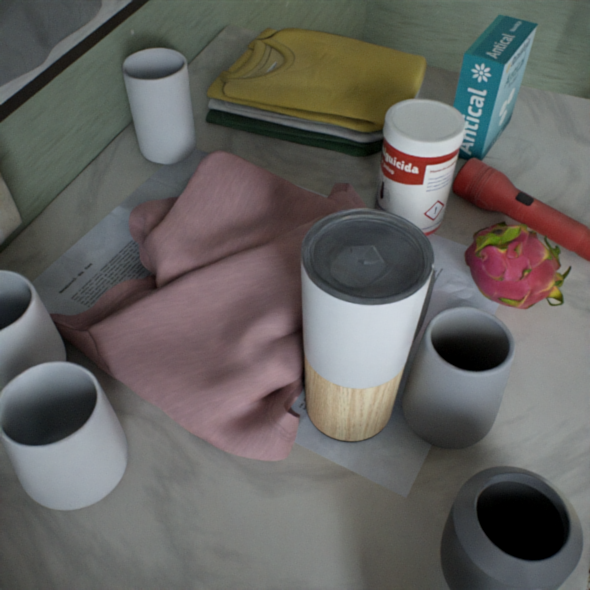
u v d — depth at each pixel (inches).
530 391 23.85
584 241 27.46
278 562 19.84
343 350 18.46
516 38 29.93
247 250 25.57
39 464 18.38
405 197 27.34
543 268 24.35
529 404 23.49
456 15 67.16
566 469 21.86
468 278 27.45
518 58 30.16
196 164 32.31
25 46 22.74
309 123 32.56
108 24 30.84
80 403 21.49
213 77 37.52
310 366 20.44
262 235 26.82
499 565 15.94
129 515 20.77
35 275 27.44
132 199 30.59
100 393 19.04
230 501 21.08
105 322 24.04
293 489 21.36
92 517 20.72
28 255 28.20
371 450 22.27
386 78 33.53
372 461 22.00
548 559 15.81
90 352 23.83
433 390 20.14
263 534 20.39
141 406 23.35
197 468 21.82
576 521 16.70
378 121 30.74
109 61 31.73
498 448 22.35
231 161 28.80
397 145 25.90
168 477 21.61
